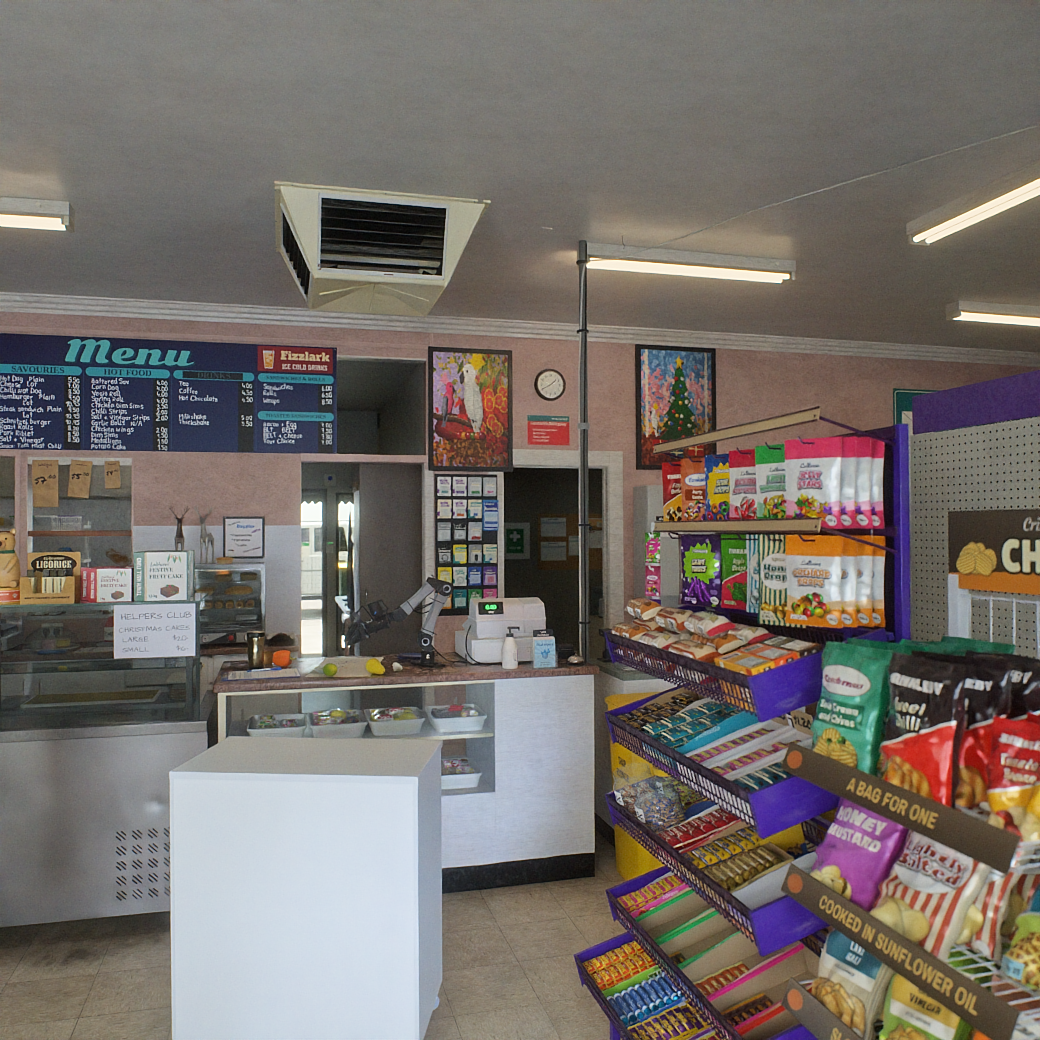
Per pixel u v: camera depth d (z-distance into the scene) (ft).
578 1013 9.441
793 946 7.410
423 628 13.409
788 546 6.767
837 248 15.308
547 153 11.397
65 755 11.258
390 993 8.310
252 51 8.888
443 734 12.836
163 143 10.996
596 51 8.940
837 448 6.489
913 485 9.688
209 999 8.445
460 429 20.379
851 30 8.547
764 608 7.125
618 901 8.607
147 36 8.585
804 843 7.270
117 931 11.396
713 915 8.098
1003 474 8.460
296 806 8.405
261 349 19.297
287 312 19.275
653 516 20.716
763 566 7.166
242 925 8.430
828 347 22.887
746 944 7.657
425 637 13.361
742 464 7.573
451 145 11.142
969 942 5.051
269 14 8.245
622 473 21.422
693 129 10.714
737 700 6.522
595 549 32.688
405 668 13.175
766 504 7.101
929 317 20.347
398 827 8.327
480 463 20.489
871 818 5.698
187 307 18.739
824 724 5.717
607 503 21.388
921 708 4.994
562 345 21.131
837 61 9.127
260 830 8.429
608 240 14.869
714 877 6.793
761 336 22.200
